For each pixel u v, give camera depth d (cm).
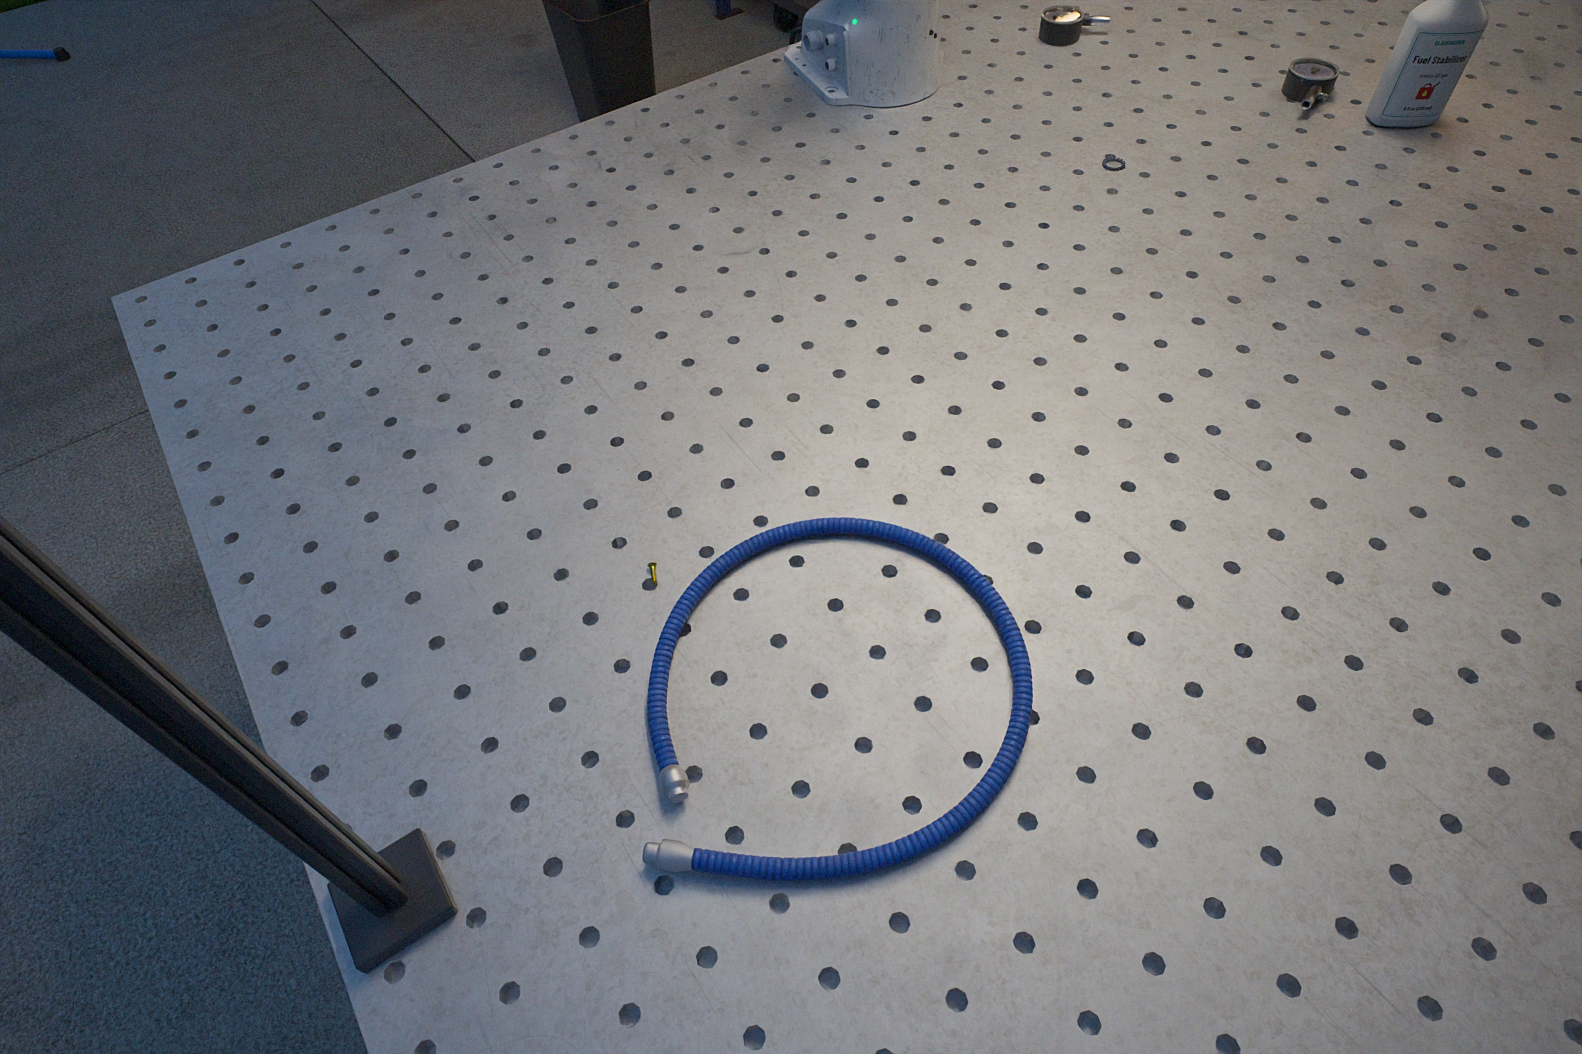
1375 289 88.4
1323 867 55.1
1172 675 63.7
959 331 87.8
